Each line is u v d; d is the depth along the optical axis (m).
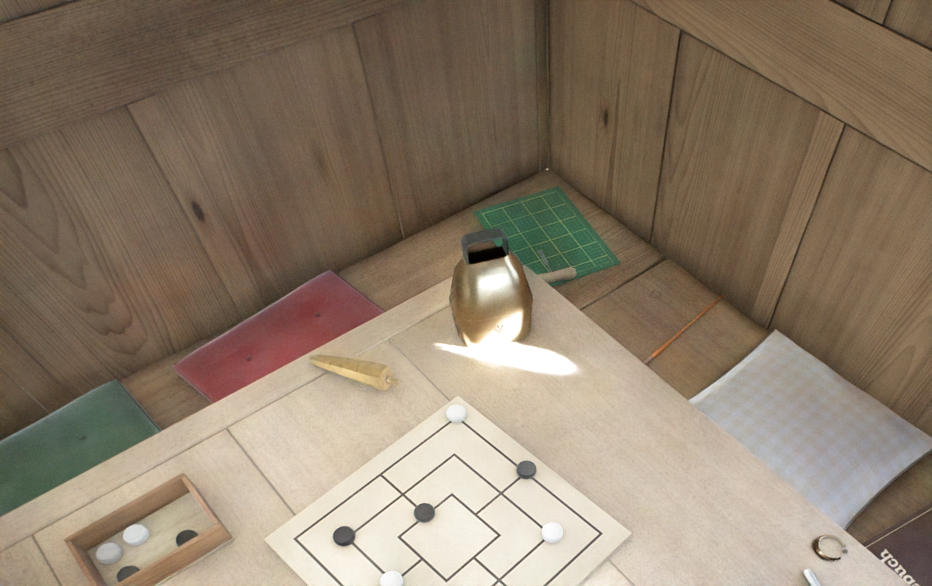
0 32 0.829
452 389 0.858
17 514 0.757
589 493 0.788
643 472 0.804
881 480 1.088
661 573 0.741
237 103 1.060
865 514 1.137
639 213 1.432
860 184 1.024
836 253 1.128
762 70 1.030
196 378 1.208
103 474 0.785
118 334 1.190
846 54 0.923
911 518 1.106
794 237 1.167
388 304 1.345
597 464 0.808
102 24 0.886
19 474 1.095
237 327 1.267
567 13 1.266
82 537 0.715
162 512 0.757
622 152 1.371
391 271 1.390
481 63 1.287
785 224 1.165
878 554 1.072
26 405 1.171
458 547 0.737
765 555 0.755
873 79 0.916
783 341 1.224
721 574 0.742
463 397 0.852
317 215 1.283
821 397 1.124
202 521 0.753
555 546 0.740
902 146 0.938
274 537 0.737
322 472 0.793
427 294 0.937
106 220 1.053
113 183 1.025
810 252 1.166
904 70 0.880
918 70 0.868
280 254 1.288
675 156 1.270
